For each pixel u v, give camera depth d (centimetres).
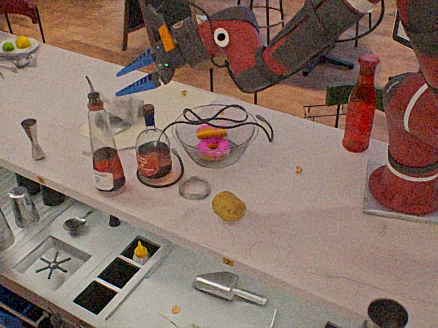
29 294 168.1
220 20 119.0
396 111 122.4
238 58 116.4
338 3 98.3
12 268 173.7
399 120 122.9
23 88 201.1
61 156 167.3
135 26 455.4
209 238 138.3
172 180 157.0
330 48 450.2
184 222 143.1
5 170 213.5
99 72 209.5
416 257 131.7
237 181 155.9
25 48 226.2
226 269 174.2
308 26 103.0
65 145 171.9
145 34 490.1
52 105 191.1
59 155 167.8
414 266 129.5
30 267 180.0
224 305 163.1
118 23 510.7
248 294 160.9
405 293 123.3
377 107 218.1
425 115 115.7
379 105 217.1
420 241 135.9
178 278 171.7
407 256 132.0
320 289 124.8
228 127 160.8
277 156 164.8
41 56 221.4
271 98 398.0
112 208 149.4
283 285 128.2
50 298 163.4
